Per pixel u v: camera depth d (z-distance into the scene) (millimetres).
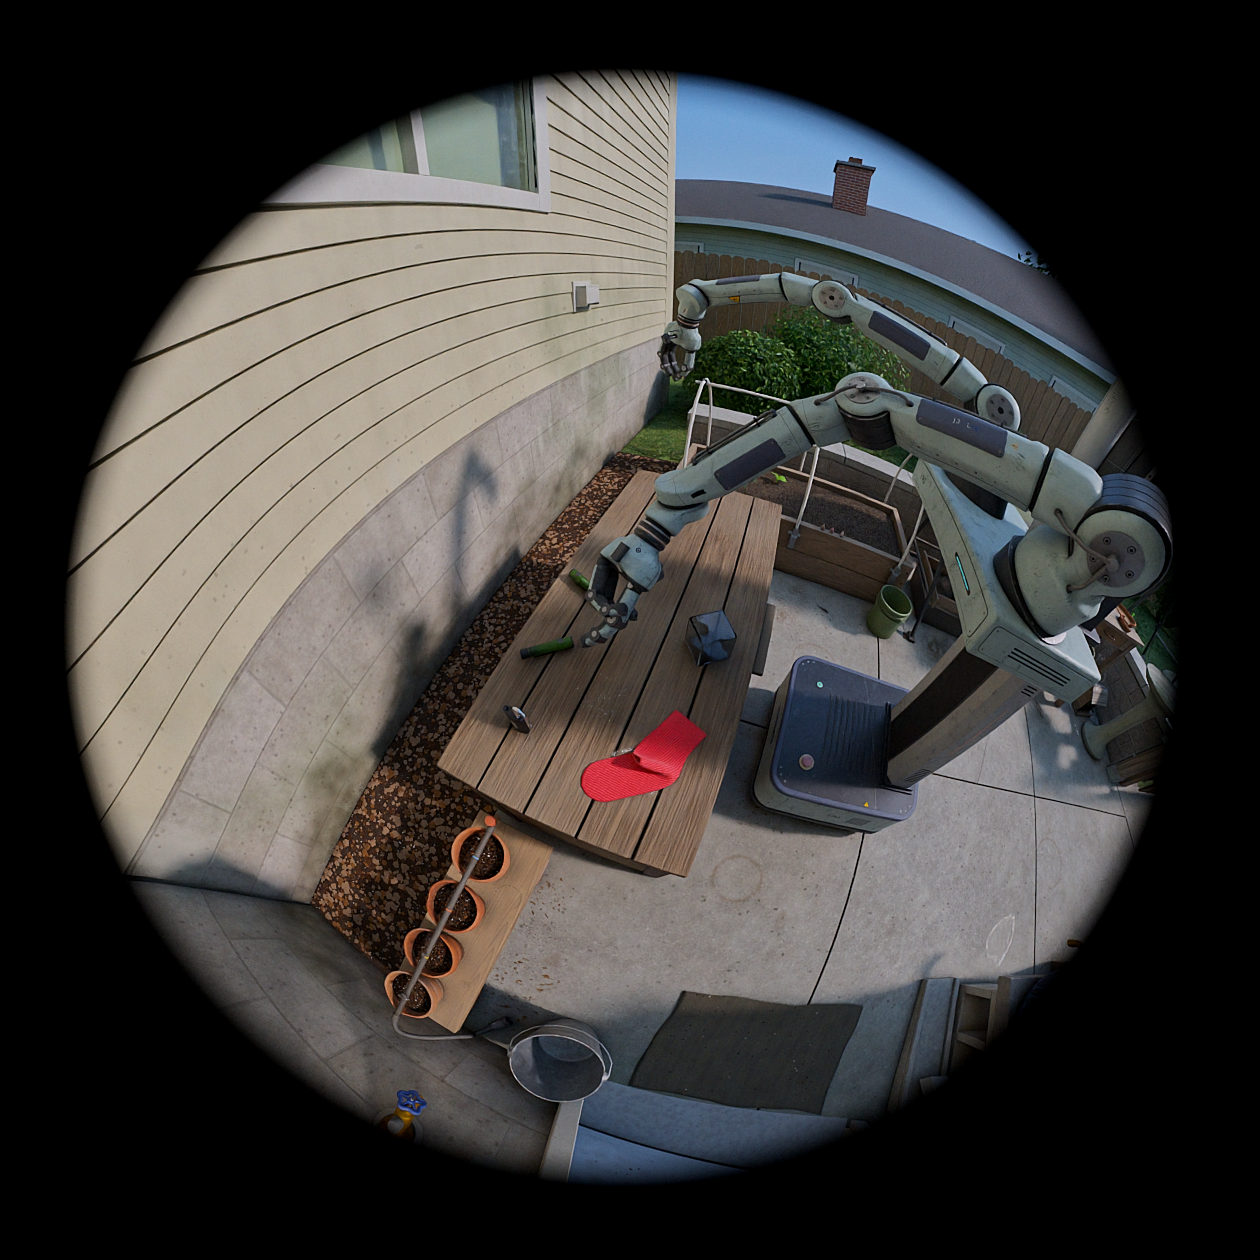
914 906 799
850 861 974
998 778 1032
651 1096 473
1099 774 835
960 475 324
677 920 916
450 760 698
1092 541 158
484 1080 394
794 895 931
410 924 839
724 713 766
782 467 1891
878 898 861
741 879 989
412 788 1157
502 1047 588
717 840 1078
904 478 1670
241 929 378
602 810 649
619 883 999
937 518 501
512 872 875
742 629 897
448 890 733
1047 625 258
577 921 916
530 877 869
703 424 1978
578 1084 441
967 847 883
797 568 1747
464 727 745
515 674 825
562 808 650
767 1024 625
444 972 580
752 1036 601
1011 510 489
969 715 587
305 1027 266
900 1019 512
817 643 1540
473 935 740
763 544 1088
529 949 843
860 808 865
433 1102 260
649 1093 482
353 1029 349
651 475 1317
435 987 564
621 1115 423
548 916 922
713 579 996
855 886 911
